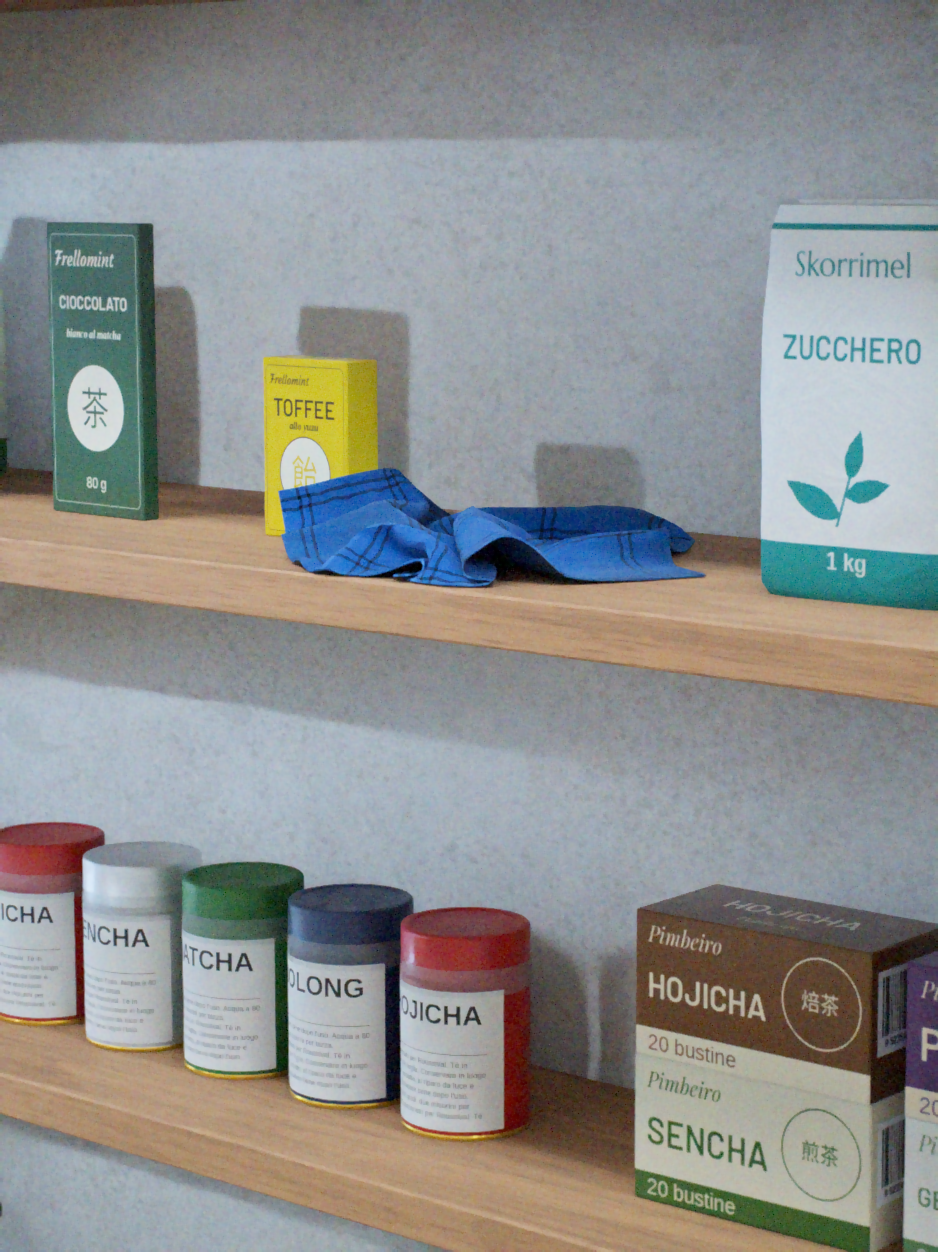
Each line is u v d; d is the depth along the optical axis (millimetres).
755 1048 1396
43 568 1519
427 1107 1536
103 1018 1692
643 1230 1405
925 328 1258
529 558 1376
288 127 1708
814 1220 1386
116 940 1681
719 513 1542
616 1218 1421
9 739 1929
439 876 1698
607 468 1586
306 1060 1590
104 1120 1599
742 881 1559
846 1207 1374
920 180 1442
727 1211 1417
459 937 1518
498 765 1660
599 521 1506
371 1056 1582
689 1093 1423
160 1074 1647
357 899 1601
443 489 1663
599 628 1289
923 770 1479
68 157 1830
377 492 1508
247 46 1722
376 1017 1580
